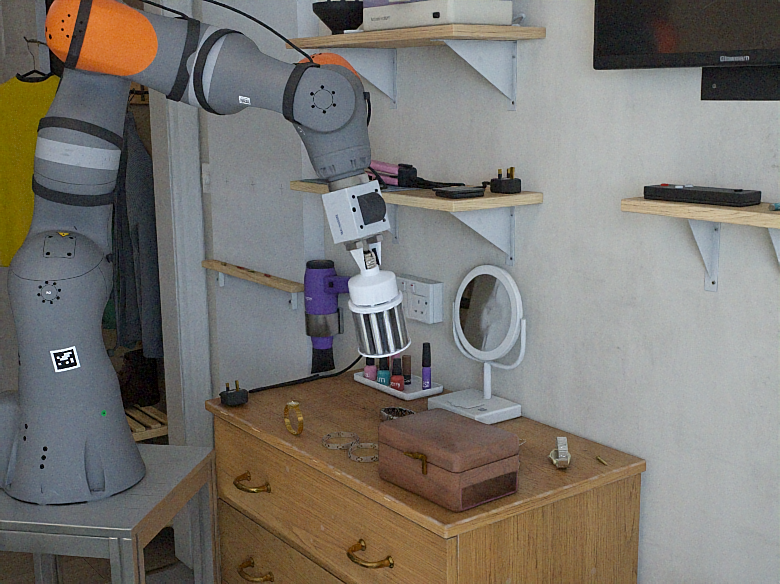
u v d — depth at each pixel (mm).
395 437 1649
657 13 1567
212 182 2891
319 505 1836
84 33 1576
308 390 2205
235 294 2864
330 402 2118
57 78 3681
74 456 1723
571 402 1929
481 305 2017
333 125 1623
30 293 1651
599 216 1814
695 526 1727
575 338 1899
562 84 1846
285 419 1951
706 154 1616
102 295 1718
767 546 1616
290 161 2532
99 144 1673
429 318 2189
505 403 2011
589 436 1902
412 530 1608
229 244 2855
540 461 1770
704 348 1666
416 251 2260
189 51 1625
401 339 1754
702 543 1720
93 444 1741
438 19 1778
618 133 1755
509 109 1961
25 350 1690
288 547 1952
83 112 1668
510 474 1615
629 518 1786
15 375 4556
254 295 2773
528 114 1925
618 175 1767
